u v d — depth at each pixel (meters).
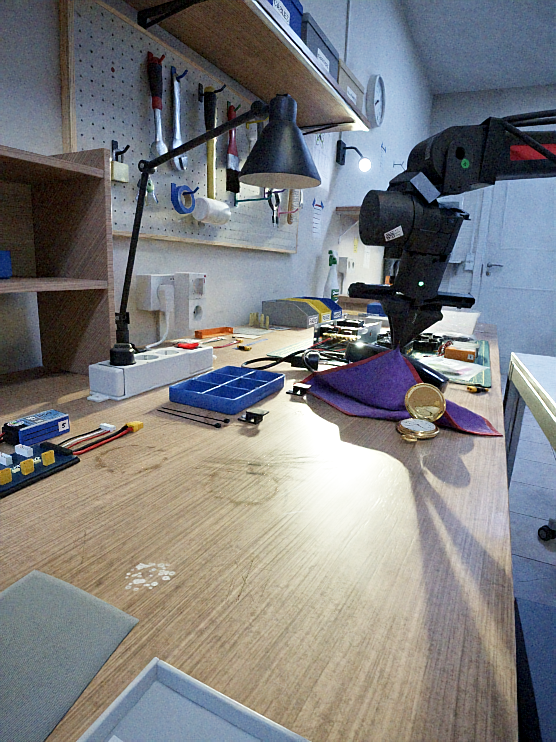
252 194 1.295
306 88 1.197
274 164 0.596
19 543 0.284
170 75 0.917
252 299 1.436
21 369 0.740
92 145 0.773
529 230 3.767
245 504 0.348
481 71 3.361
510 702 0.189
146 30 0.836
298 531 0.316
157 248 1.000
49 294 0.708
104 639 0.214
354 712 0.184
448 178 0.454
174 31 0.912
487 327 1.616
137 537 0.299
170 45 0.933
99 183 0.612
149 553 0.283
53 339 0.726
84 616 0.227
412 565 0.283
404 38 2.723
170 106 0.933
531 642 0.787
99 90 0.765
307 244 1.780
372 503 0.358
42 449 0.413
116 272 0.901
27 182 0.653
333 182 1.943
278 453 0.447
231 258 1.287
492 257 3.946
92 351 0.686
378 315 1.735
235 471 0.403
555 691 0.686
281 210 1.478
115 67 0.787
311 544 0.301
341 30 1.778
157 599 0.244
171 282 0.996
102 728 0.162
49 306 0.714
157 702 0.181
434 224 0.468
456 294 0.561
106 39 0.759
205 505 0.344
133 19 0.831
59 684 0.188
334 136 1.876
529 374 0.725
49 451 0.387
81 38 0.714
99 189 0.614
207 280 1.195
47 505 0.331
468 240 4.011
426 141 0.473
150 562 0.274
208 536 0.305
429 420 0.536
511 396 0.906
